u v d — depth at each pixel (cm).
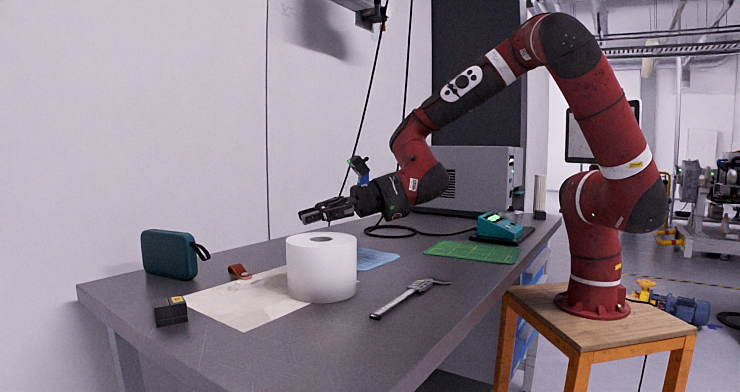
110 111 79.7
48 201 70.5
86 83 74.6
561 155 1169.2
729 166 387.2
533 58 76.5
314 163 139.0
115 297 66.3
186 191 98.1
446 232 129.2
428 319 60.8
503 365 117.8
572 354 80.5
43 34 66.3
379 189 83.8
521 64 78.7
